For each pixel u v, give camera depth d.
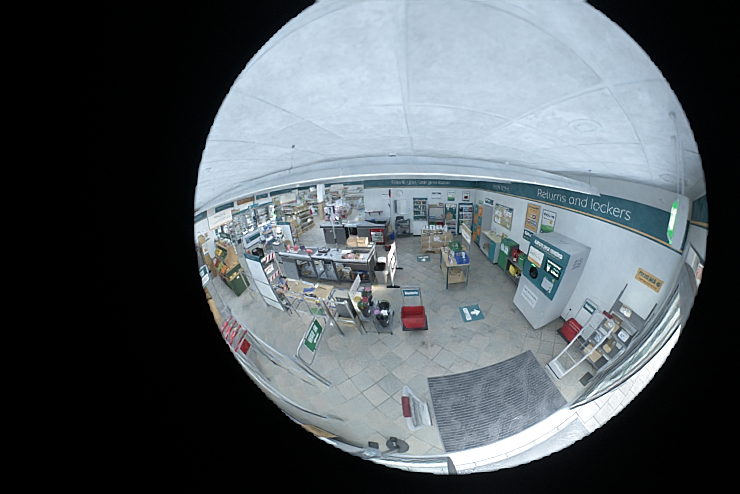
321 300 1.591
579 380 0.788
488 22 0.116
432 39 0.187
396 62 0.270
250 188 0.545
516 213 4.535
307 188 11.885
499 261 4.888
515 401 0.891
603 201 1.737
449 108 0.644
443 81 0.403
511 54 0.218
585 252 1.932
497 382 1.315
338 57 0.163
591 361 0.980
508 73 0.313
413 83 0.406
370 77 0.318
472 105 0.596
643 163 0.444
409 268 4.660
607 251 1.637
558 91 0.322
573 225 2.469
